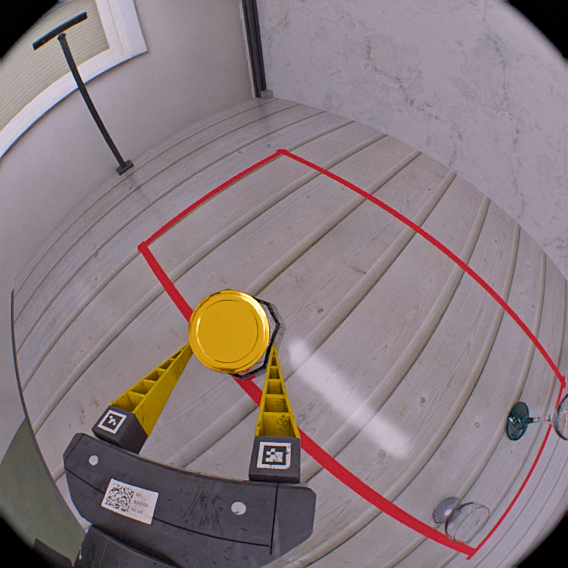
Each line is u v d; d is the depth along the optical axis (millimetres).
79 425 262
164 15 337
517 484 148
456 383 271
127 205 501
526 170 298
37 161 417
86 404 282
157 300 367
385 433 255
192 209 461
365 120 597
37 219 549
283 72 632
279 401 129
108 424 90
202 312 174
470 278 347
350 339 319
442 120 410
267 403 131
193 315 175
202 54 596
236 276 378
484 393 254
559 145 166
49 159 459
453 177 484
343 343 318
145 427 110
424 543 149
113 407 103
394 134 562
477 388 261
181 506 54
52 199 568
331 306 344
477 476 190
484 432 224
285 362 311
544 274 333
